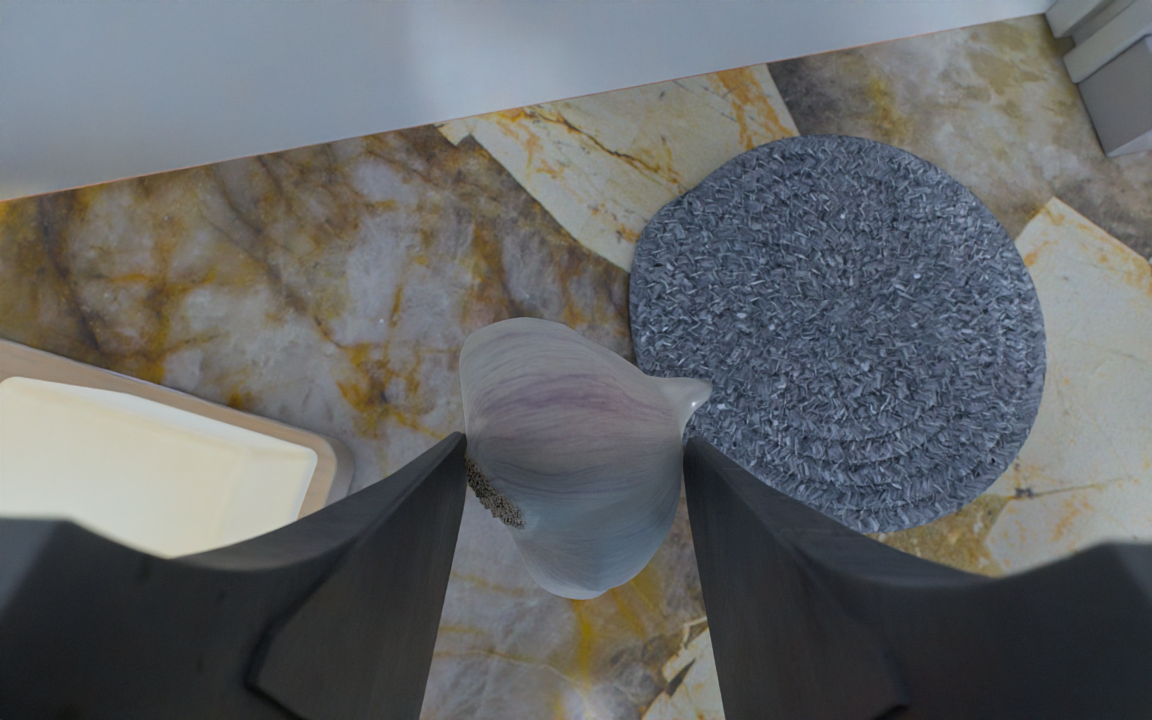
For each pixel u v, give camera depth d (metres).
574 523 0.134
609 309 0.272
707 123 0.290
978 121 0.297
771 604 0.090
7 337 0.257
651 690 0.245
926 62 0.302
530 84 0.272
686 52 0.275
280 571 0.064
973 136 0.296
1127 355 0.280
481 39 0.238
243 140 0.264
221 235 0.270
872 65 0.300
